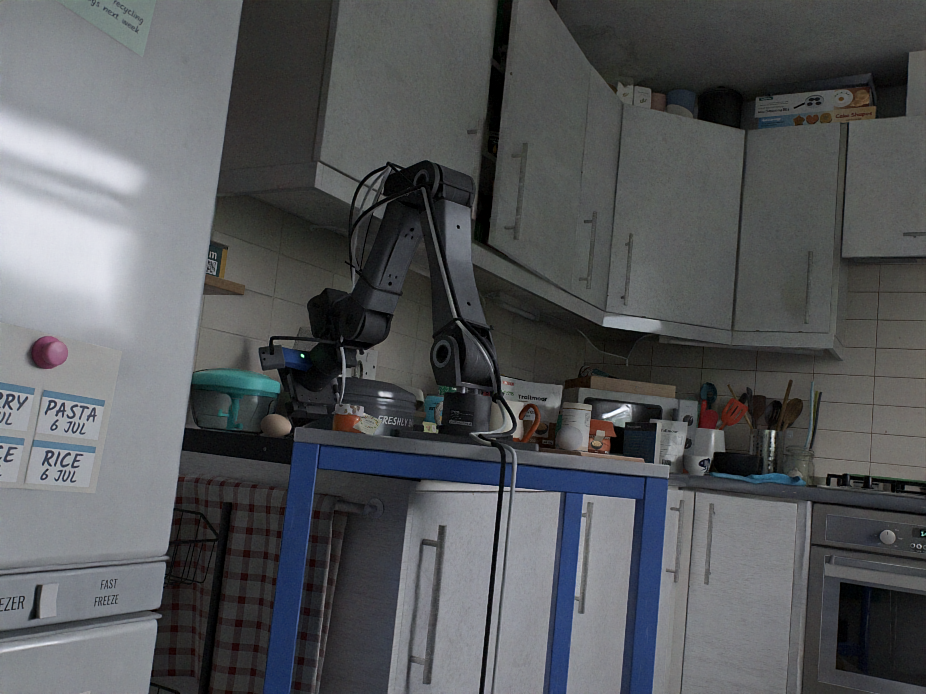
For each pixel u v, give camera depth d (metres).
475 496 1.512
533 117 2.241
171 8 0.832
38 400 0.725
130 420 0.808
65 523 0.752
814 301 2.855
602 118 2.762
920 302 2.991
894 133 2.810
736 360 3.266
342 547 1.369
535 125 2.257
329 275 2.099
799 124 2.984
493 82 2.280
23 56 0.704
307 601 1.309
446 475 0.970
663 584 2.542
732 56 3.039
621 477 1.005
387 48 1.723
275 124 1.619
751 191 3.008
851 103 2.920
